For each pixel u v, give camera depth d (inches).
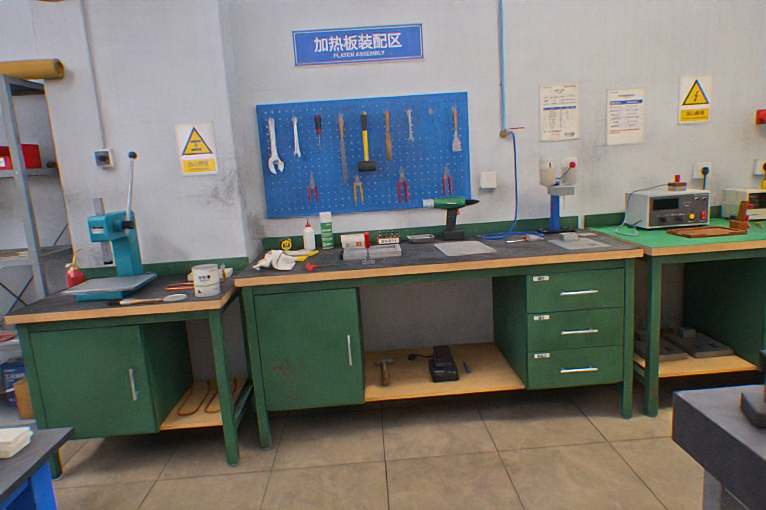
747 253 96.05
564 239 104.41
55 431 43.30
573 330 97.04
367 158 114.81
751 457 31.75
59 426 91.07
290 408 98.20
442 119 116.07
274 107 114.06
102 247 94.86
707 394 38.86
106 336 88.58
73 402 90.40
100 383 90.00
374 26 112.57
